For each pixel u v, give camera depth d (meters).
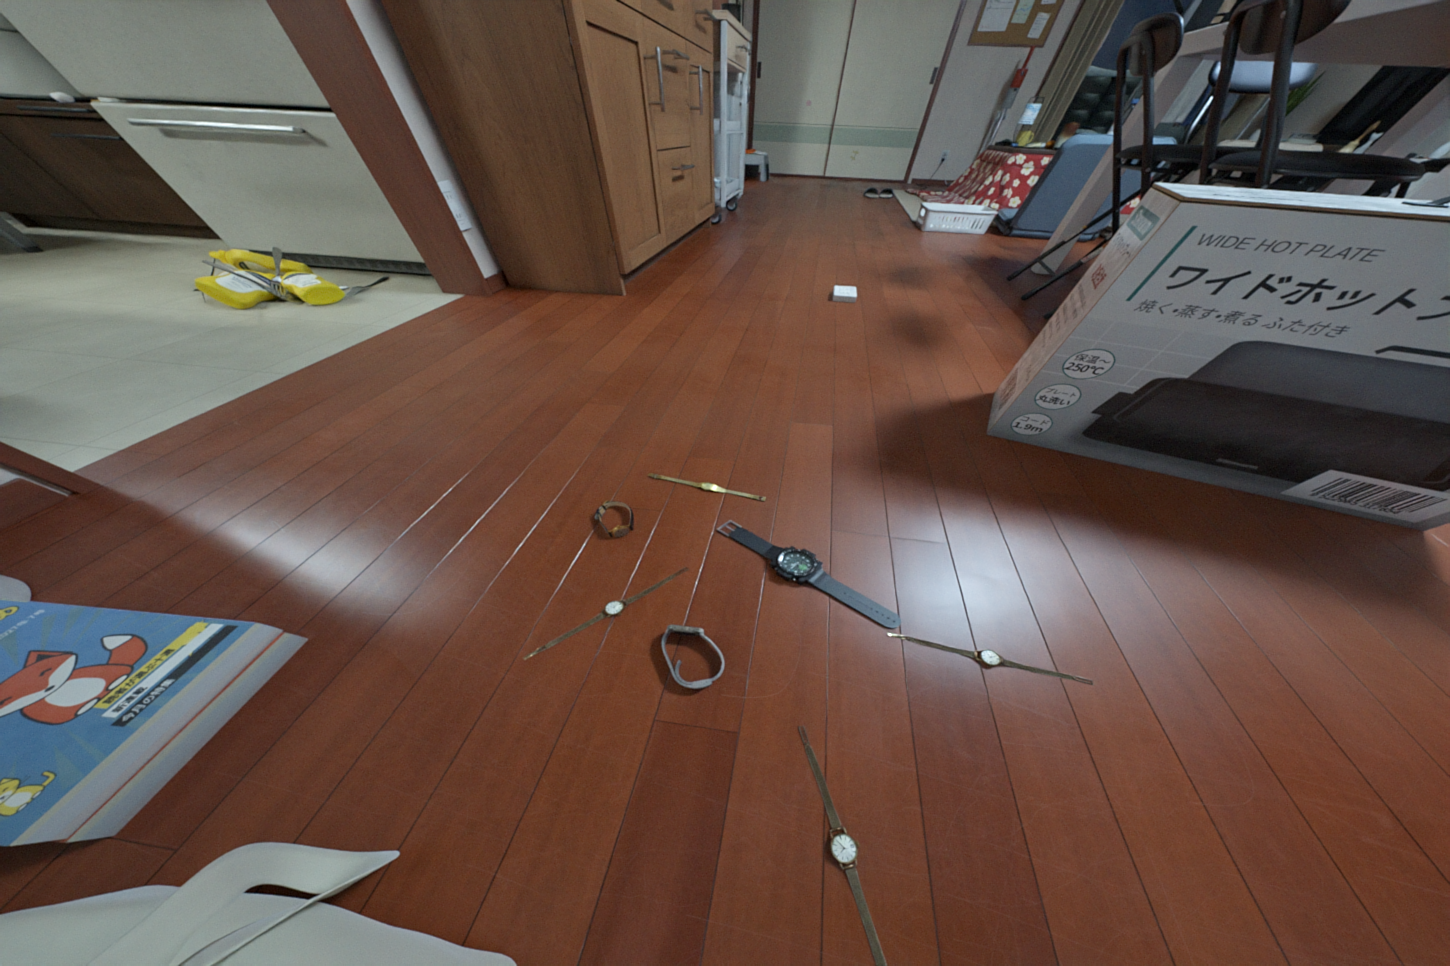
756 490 0.604
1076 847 0.313
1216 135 0.822
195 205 1.174
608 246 1.121
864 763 0.349
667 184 1.361
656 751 0.351
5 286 1.127
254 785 0.324
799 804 0.327
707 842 0.308
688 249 1.714
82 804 0.283
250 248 1.269
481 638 0.421
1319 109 2.906
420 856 0.297
